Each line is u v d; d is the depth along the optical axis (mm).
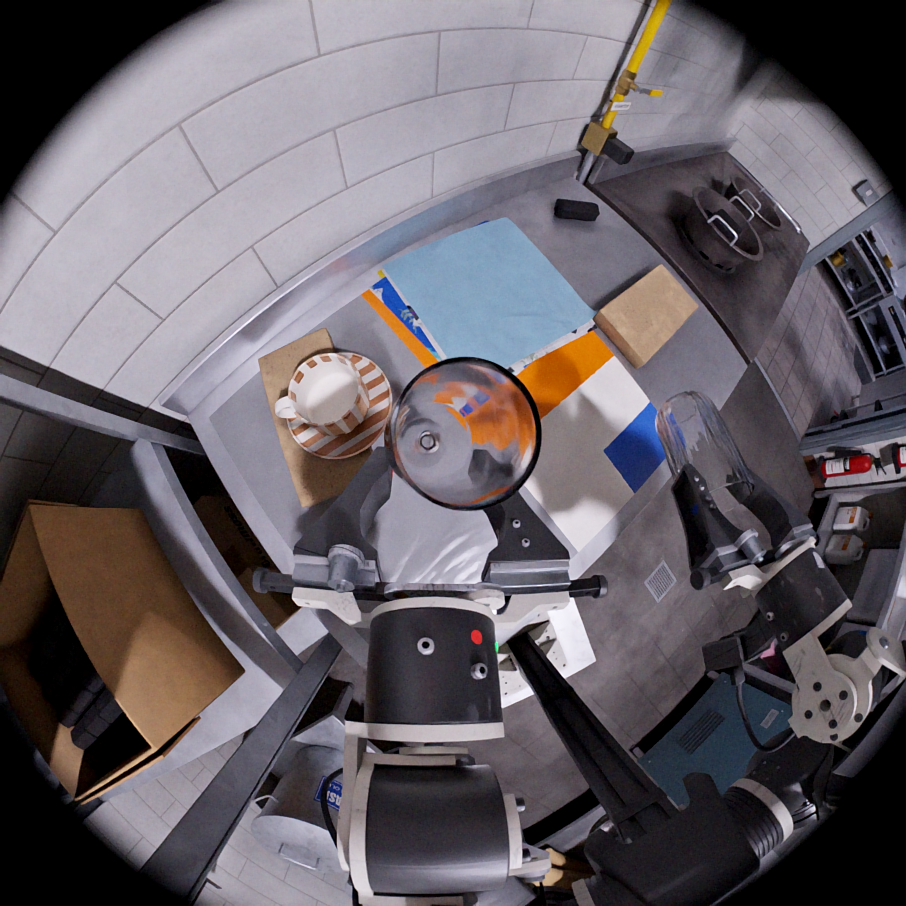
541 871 57
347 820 65
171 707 189
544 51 235
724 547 151
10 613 150
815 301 1770
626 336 473
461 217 509
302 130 226
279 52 123
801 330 1660
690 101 436
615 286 522
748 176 739
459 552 443
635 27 186
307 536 154
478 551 445
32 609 195
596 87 338
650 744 1193
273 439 445
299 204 321
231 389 450
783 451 1473
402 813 67
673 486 227
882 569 658
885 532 929
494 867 52
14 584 152
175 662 236
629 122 478
